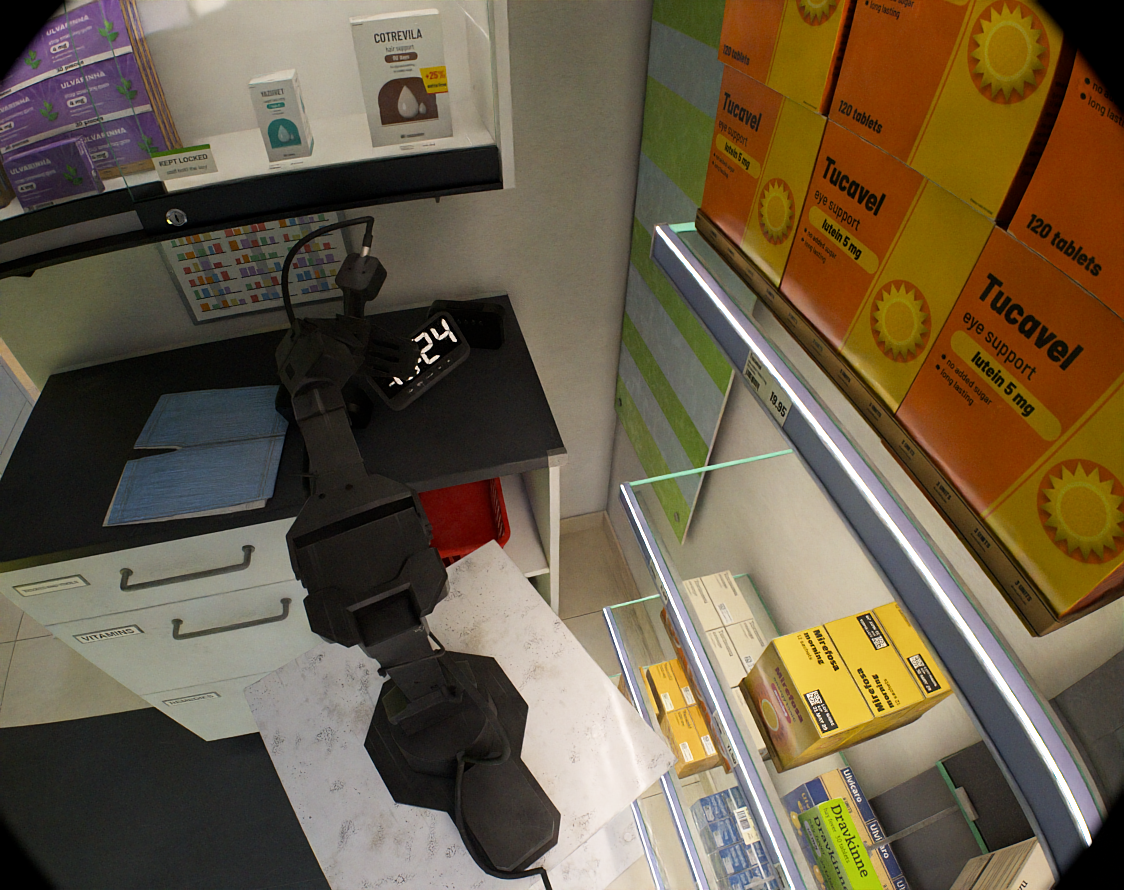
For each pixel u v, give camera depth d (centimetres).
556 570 115.2
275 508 78.7
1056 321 17.6
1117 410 16.0
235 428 88.5
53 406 93.6
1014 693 19.1
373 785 69.5
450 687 60.0
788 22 26.8
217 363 100.5
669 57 79.8
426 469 83.3
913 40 20.2
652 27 82.4
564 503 172.4
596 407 145.6
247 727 130.5
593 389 140.7
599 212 107.3
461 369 98.6
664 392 108.5
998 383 20.4
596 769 71.0
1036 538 19.9
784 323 33.5
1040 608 19.9
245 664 108.6
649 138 92.7
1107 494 16.8
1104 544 17.1
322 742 73.0
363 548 40.9
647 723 76.8
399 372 69.9
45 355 97.4
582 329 126.4
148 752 136.4
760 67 30.0
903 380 25.5
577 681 78.8
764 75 29.8
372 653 40.1
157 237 65.7
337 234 97.0
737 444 89.0
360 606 38.5
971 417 22.0
